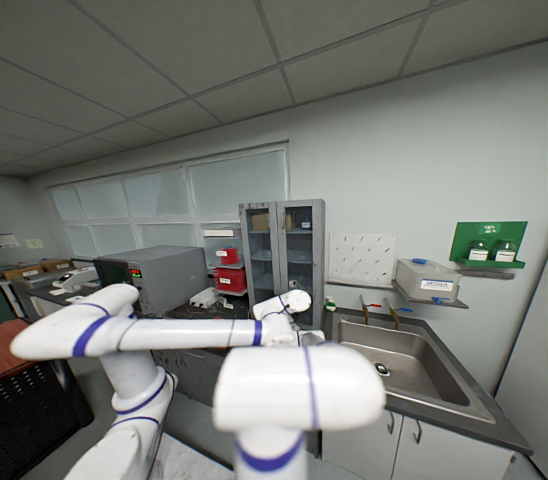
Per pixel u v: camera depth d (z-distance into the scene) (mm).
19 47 678
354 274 1238
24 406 926
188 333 426
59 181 2292
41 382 976
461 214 956
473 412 621
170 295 1326
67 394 1055
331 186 1149
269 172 1310
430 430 648
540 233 869
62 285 1887
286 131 1156
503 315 1011
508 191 869
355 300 1301
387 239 1104
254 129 1226
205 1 552
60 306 1665
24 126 1230
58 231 2680
